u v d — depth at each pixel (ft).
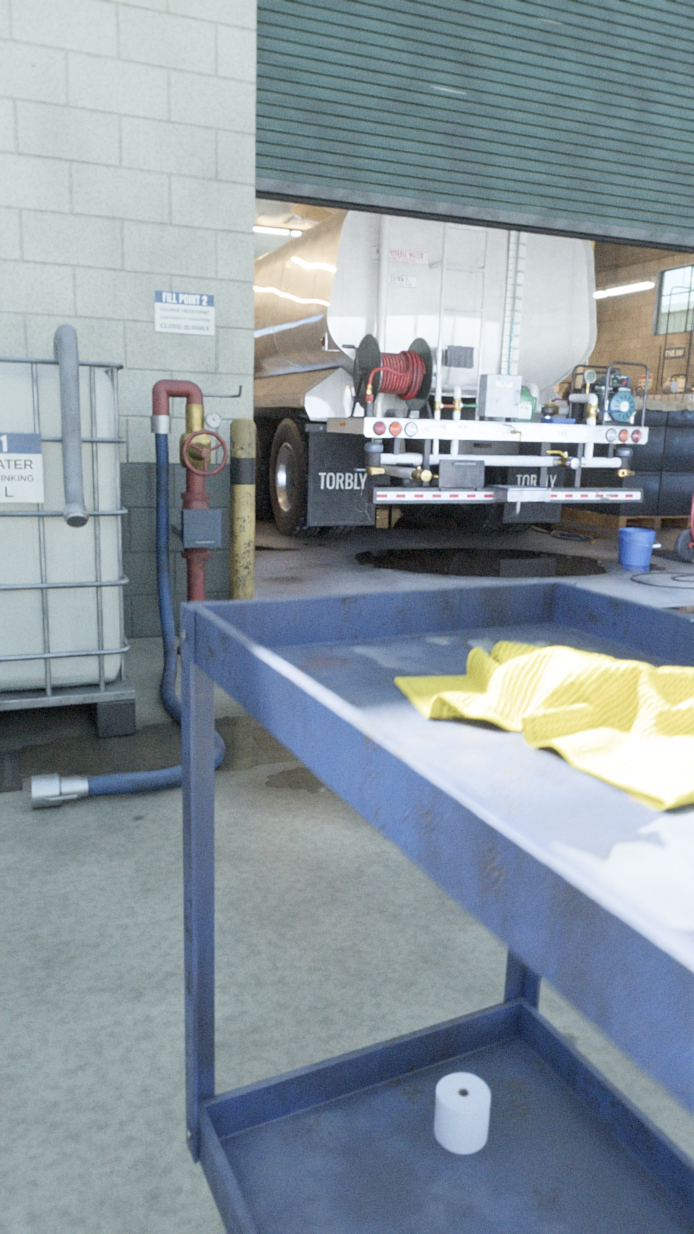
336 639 3.190
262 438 27.760
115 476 8.777
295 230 60.549
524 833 1.356
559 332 23.825
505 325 23.022
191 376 12.590
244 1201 3.158
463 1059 3.900
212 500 13.091
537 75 14.349
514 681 2.454
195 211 12.127
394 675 2.805
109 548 8.778
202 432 11.167
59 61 11.153
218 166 12.114
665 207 15.808
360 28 13.183
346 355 21.701
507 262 22.762
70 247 11.657
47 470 8.373
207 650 2.772
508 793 1.930
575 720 2.308
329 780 1.973
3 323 11.563
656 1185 3.280
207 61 11.779
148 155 11.766
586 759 2.104
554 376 24.133
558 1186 3.262
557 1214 3.146
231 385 12.823
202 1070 3.375
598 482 30.438
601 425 22.108
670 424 29.410
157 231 12.009
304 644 3.135
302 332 23.133
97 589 8.750
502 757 2.139
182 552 12.050
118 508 8.955
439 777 1.561
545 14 14.215
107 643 8.959
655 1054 1.106
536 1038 3.938
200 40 11.692
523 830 1.366
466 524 27.397
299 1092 3.557
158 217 11.973
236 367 12.795
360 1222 3.090
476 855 1.447
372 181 13.738
